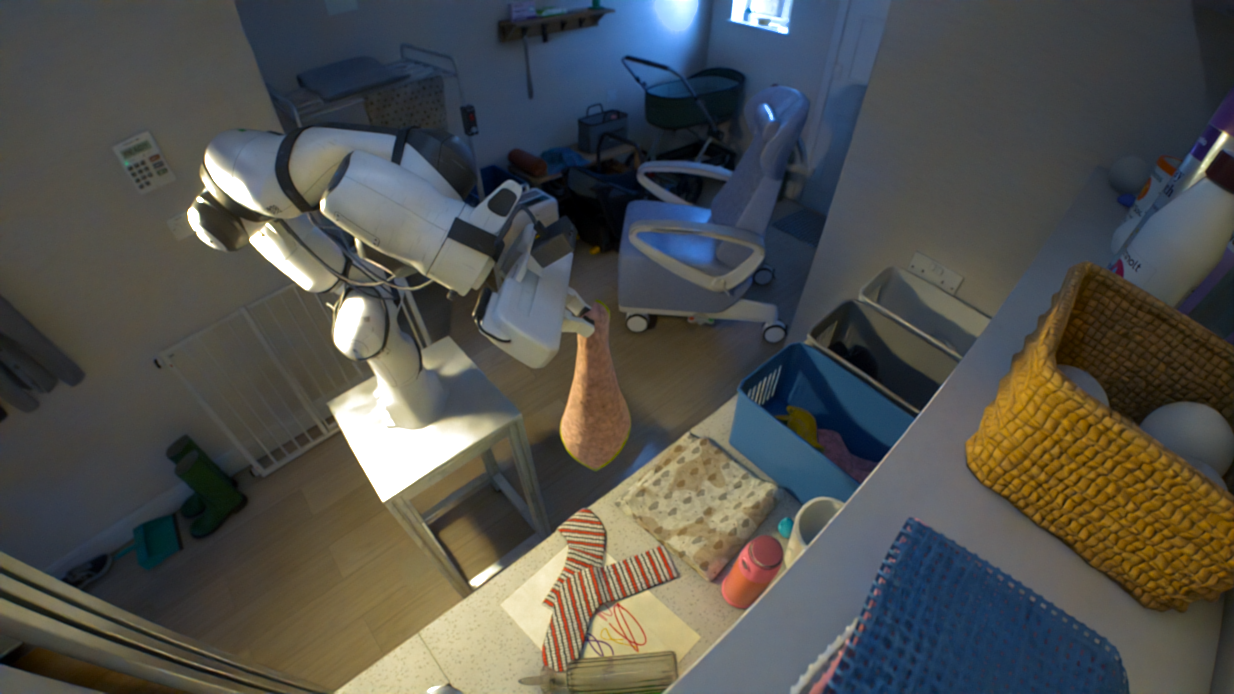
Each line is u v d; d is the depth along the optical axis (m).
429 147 0.496
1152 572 0.226
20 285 1.077
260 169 0.520
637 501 0.961
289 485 2.011
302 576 1.753
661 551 0.906
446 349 1.344
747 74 3.305
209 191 0.592
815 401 1.063
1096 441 0.220
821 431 1.020
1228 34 0.482
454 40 2.267
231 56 1.165
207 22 1.064
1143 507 0.215
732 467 1.017
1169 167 0.473
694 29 3.208
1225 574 0.190
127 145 1.093
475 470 2.080
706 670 0.235
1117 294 0.299
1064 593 0.251
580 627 0.814
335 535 1.870
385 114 1.715
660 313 2.508
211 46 1.111
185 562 1.755
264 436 2.053
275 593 1.703
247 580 1.727
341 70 1.858
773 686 0.229
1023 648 0.210
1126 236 0.476
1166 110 0.611
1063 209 0.845
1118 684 0.196
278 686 0.820
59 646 0.406
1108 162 0.732
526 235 0.539
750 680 0.232
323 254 0.807
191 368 1.649
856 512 0.291
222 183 0.547
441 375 1.281
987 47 0.790
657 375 2.430
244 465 2.056
